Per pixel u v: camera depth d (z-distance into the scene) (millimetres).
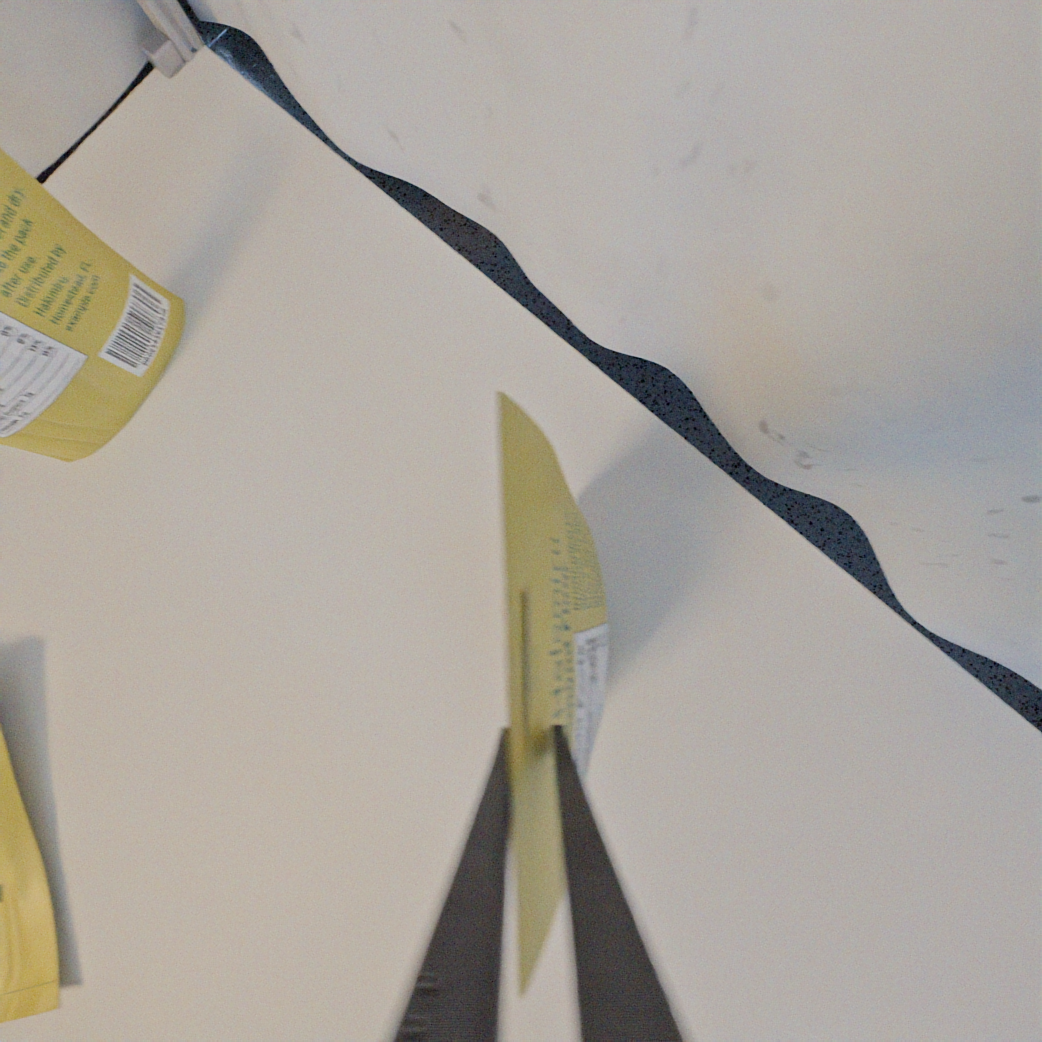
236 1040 333
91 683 368
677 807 329
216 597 369
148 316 362
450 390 374
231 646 364
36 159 414
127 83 424
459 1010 77
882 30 134
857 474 286
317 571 365
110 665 369
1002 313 154
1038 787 315
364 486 370
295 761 351
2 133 390
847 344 211
